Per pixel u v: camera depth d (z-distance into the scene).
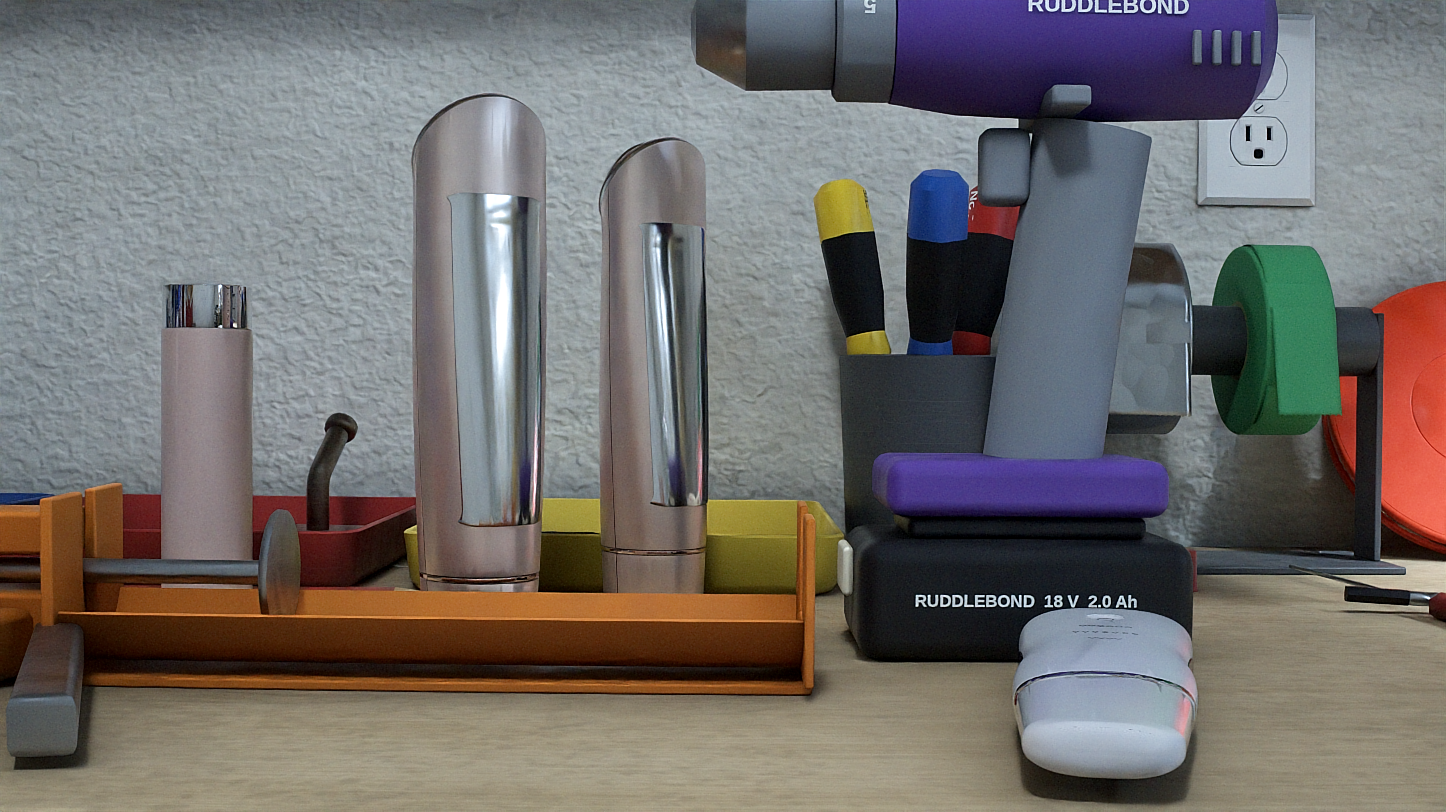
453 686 0.495
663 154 0.669
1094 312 0.573
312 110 0.946
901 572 0.552
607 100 0.946
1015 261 0.584
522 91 0.946
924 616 0.552
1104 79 0.563
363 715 0.461
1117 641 0.455
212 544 0.633
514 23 0.945
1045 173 0.577
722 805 0.368
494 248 0.572
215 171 0.947
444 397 0.567
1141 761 0.363
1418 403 0.900
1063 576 0.552
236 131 0.946
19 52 0.946
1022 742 0.376
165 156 0.947
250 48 0.946
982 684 0.516
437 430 0.568
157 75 0.946
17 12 0.945
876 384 0.834
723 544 0.715
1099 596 0.552
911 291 0.815
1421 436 0.891
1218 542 0.950
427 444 0.570
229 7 0.945
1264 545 0.950
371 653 0.498
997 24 0.557
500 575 0.568
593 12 0.945
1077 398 0.573
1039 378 0.573
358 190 0.947
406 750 0.418
